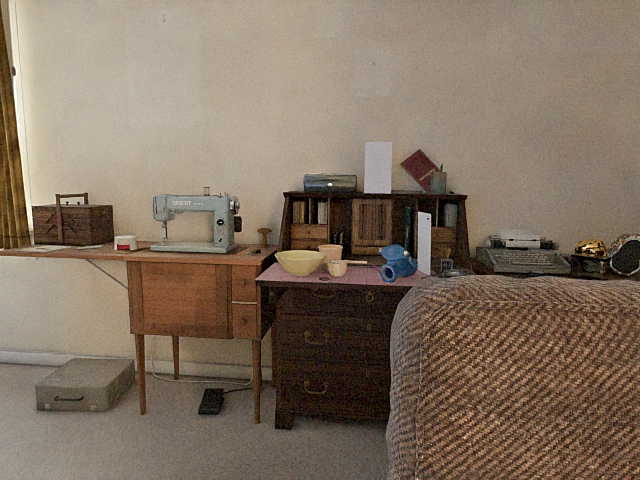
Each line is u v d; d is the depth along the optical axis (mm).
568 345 335
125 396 2227
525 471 332
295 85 2192
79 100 2338
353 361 1874
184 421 2006
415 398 365
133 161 2348
